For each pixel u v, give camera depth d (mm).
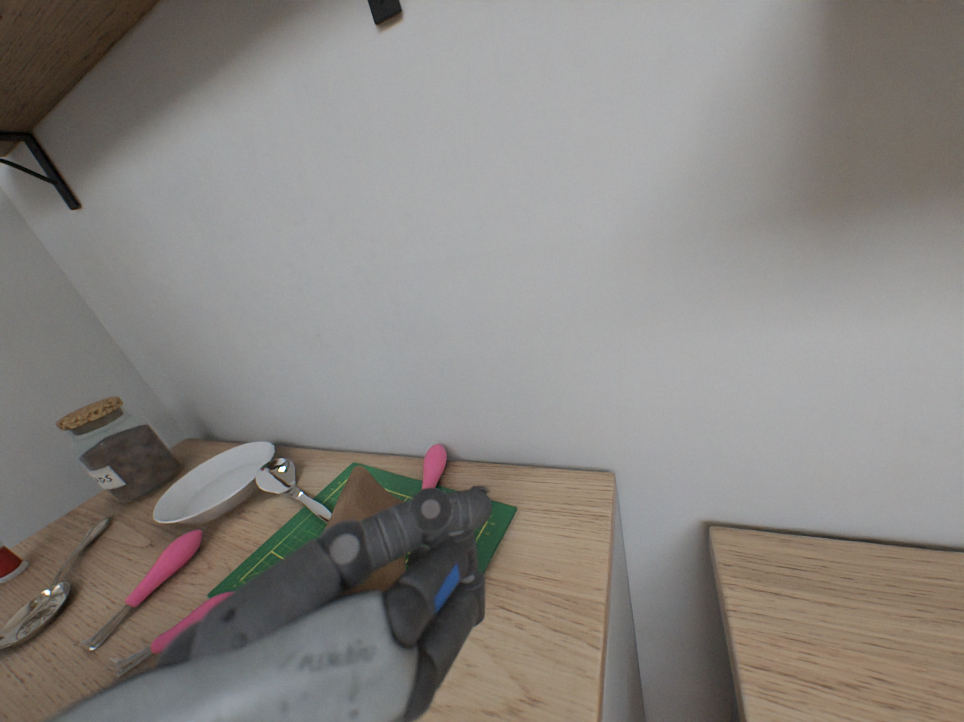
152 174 371
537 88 221
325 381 443
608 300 271
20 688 267
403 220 297
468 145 251
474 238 284
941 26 156
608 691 219
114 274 492
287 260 364
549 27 204
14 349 493
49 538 449
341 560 150
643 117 210
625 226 242
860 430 254
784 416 268
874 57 167
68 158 406
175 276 444
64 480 530
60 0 244
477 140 247
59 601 342
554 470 349
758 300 236
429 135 257
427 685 139
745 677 222
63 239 495
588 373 308
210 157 334
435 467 368
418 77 240
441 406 392
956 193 180
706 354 266
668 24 187
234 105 298
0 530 471
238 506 417
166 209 390
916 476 256
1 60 281
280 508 396
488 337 326
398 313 348
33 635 312
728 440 294
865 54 168
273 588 133
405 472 401
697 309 252
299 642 122
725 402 279
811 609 245
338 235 327
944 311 205
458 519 181
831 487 283
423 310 336
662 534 373
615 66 203
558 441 359
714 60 187
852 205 197
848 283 215
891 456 255
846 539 301
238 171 330
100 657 277
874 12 161
